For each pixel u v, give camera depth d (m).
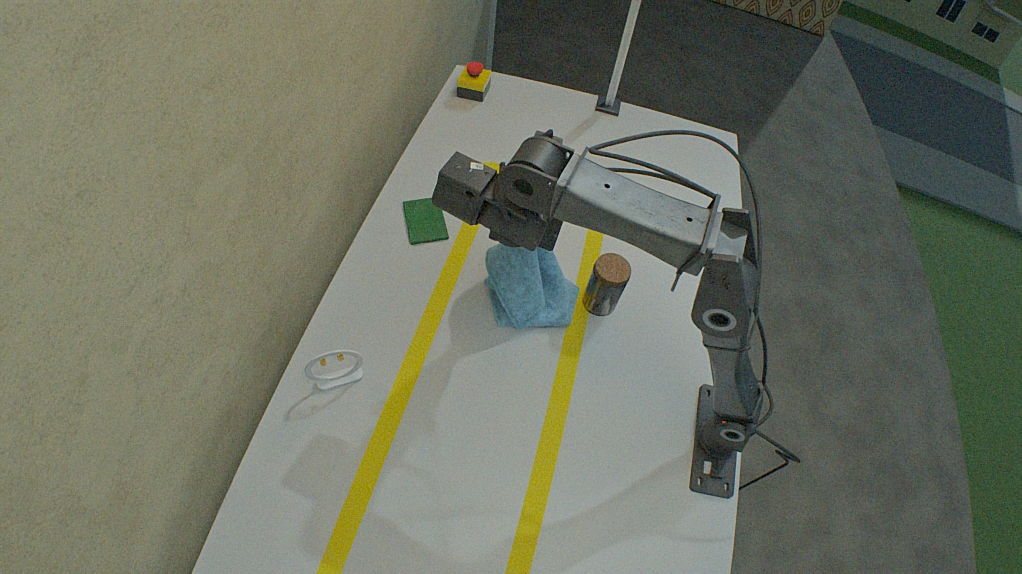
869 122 2.721
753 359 1.732
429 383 0.839
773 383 1.681
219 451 0.773
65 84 0.361
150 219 0.523
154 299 0.558
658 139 1.241
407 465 0.758
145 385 0.565
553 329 0.914
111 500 0.517
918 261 2.085
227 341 0.747
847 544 1.353
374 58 1.039
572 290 0.939
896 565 1.304
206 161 0.601
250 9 0.594
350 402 0.809
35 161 0.351
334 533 0.688
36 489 0.396
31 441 0.389
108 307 0.482
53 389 0.415
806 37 3.281
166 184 0.537
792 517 1.409
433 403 0.820
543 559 0.691
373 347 0.868
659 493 0.756
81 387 0.455
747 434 0.679
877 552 1.333
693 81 2.714
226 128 0.624
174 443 0.644
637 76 2.681
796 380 1.692
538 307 0.889
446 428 0.798
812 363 1.736
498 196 0.584
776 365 1.723
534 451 0.786
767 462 1.514
